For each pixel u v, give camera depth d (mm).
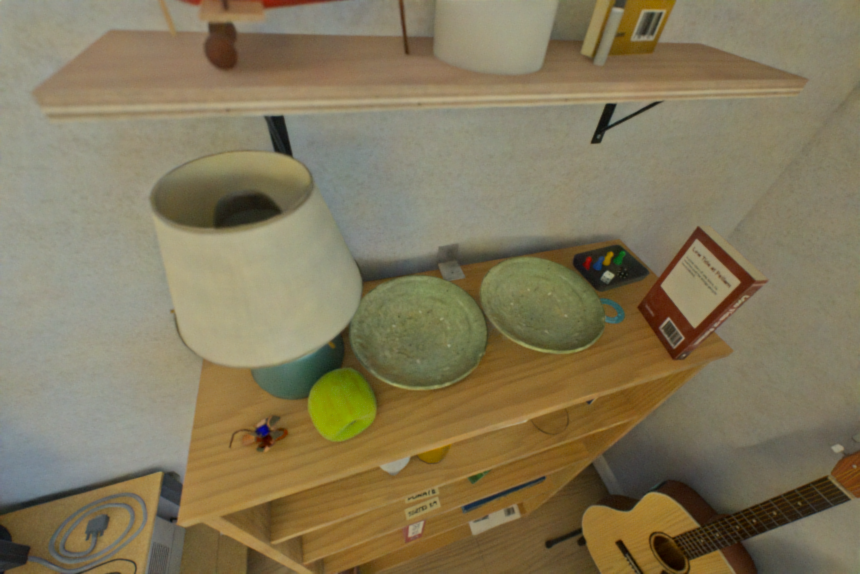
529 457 928
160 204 290
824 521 831
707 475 1102
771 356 880
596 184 638
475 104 298
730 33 507
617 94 335
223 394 447
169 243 265
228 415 429
